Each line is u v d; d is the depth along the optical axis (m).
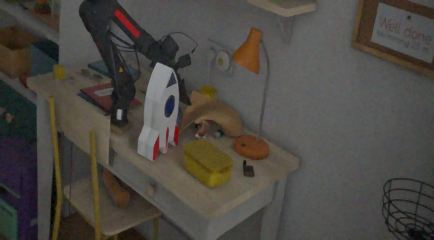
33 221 2.535
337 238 2.014
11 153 2.516
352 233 1.969
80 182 2.277
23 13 2.706
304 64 1.986
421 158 1.760
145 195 1.942
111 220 2.096
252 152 1.988
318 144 2.001
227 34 2.203
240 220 1.917
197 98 2.127
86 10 1.802
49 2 2.928
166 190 1.859
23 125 2.777
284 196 2.143
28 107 2.717
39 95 2.267
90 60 2.633
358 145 1.896
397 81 1.770
